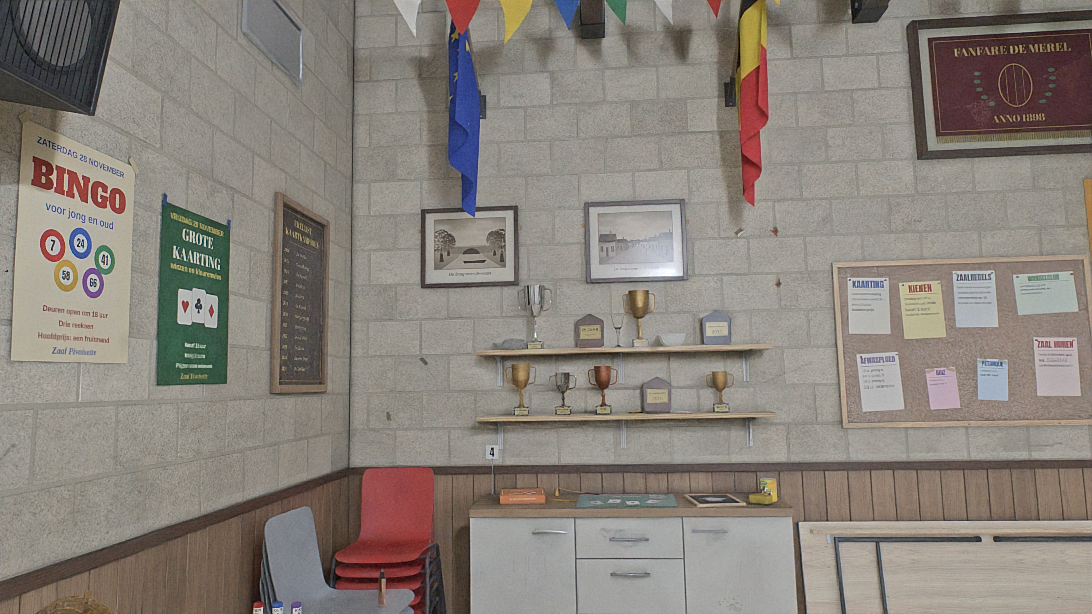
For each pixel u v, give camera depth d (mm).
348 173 4016
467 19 3149
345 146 3981
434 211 3991
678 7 4031
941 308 3717
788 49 3953
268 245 3028
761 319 3800
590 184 3959
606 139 3980
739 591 3241
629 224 3906
